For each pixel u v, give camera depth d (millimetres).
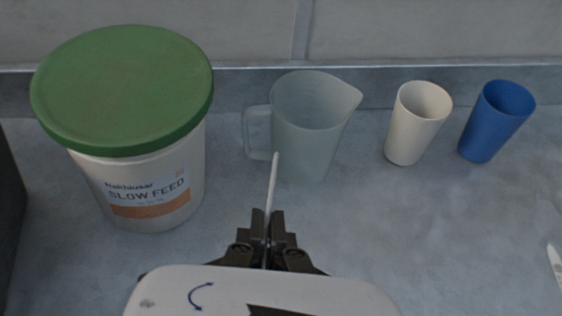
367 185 730
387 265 650
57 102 497
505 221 709
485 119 696
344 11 689
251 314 149
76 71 527
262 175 727
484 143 728
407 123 673
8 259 587
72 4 635
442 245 676
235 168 731
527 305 630
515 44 776
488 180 754
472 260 665
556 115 856
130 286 606
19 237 628
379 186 731
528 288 645
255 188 712
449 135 807
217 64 725
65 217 659
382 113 827
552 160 789
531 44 779
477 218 708
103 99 504
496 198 733
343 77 762
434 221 699
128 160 503
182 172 570
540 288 646
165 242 647
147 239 647
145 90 517
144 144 471
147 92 515
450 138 803
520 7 716
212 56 731
